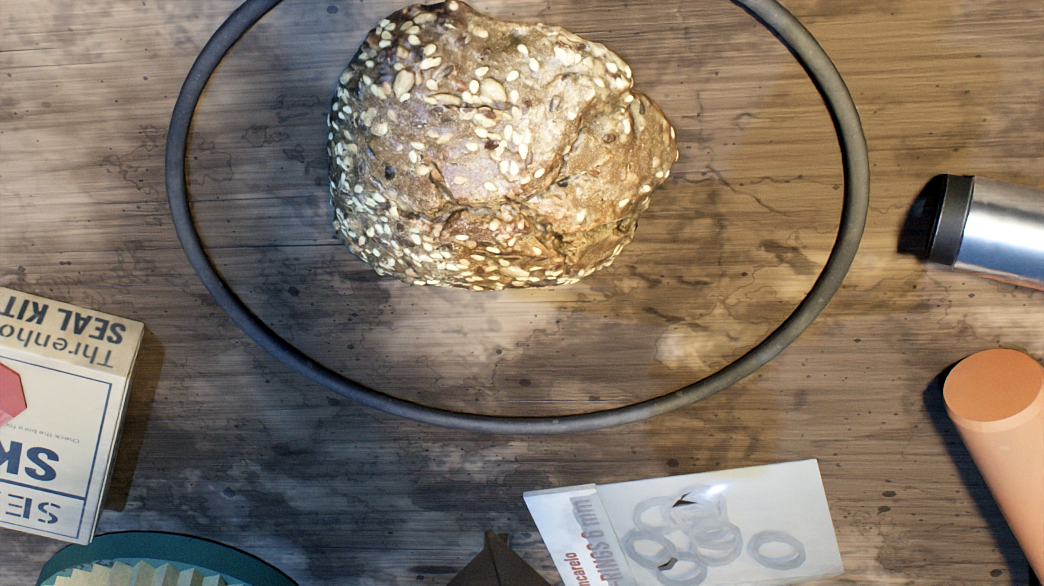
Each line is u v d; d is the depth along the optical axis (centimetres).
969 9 39.3
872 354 49.4
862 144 42.3
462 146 40.7
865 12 39.8
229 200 47.9
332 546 61.9
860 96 41.8
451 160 40.9
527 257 42.4
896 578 58.6
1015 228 40.6
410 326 51.3
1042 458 46.8
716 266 47.4
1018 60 40.3
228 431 57.0
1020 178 43.2
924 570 57.9
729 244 46.6
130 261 50.6
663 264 47.6
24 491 56.5
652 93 42.6
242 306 51.2
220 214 48.4
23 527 58.5
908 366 49.6
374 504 59.3
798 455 53.8
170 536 62.3
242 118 45.3
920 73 41.0
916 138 42.6
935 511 55.1
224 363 54.0
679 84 42.3
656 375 51.5
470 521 59.3
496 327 50.8
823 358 49.9
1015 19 39.4
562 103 40.4
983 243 41.0
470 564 22.5
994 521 55.1
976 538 56.0
